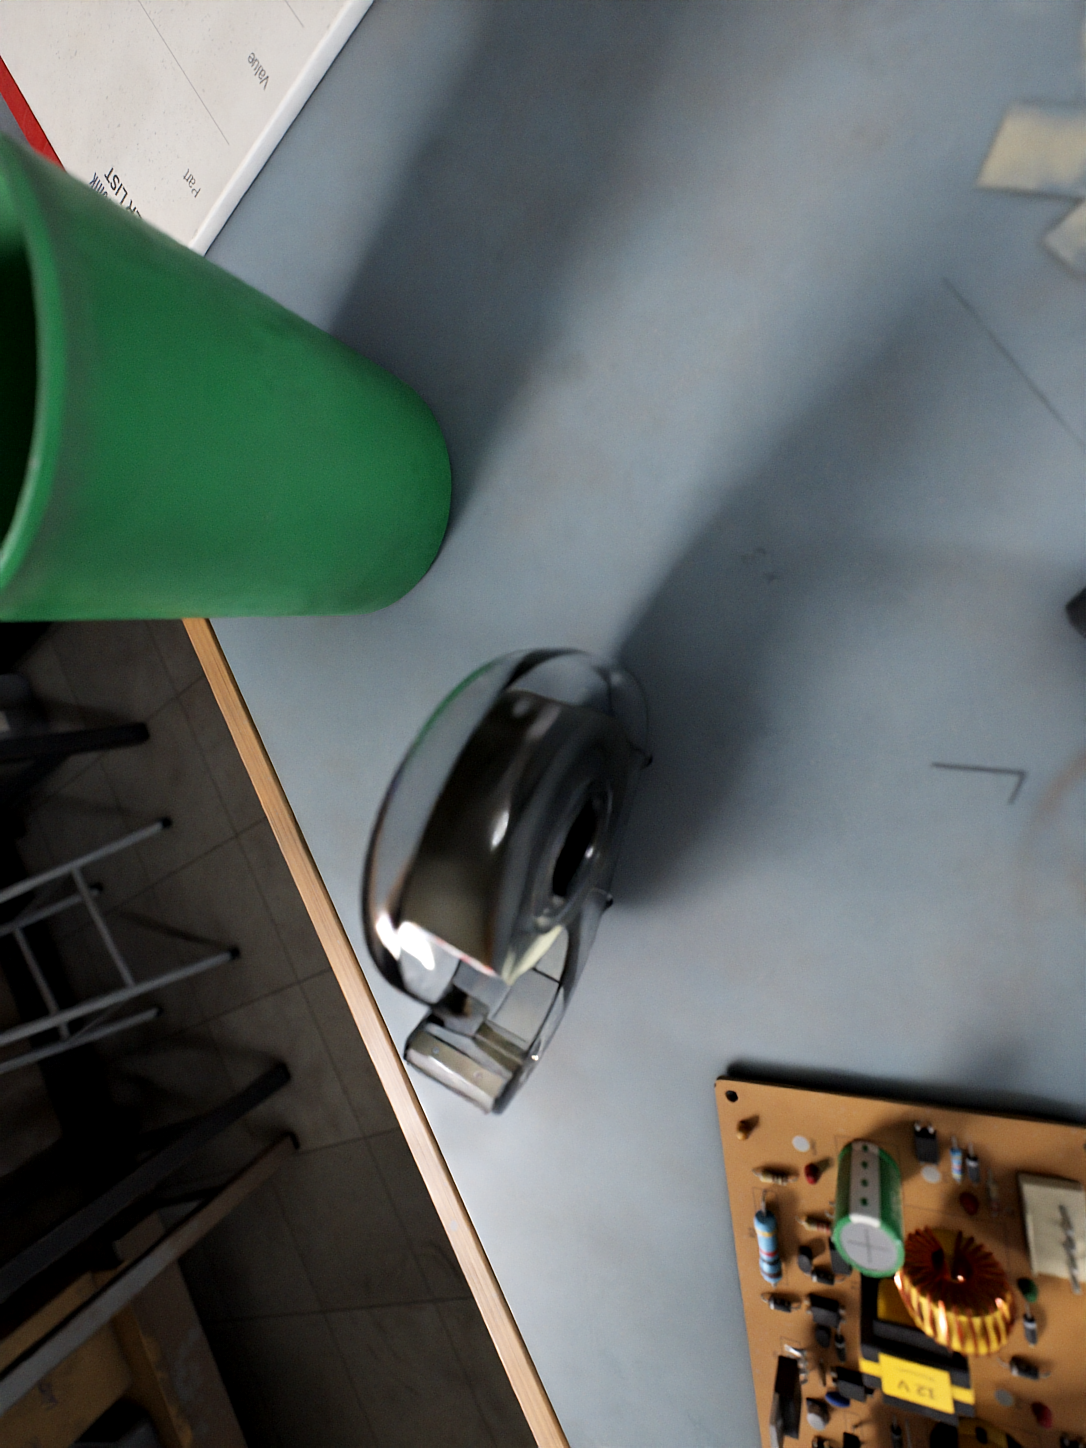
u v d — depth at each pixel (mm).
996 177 124
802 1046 155
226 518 120
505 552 175
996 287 126
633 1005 172
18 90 230
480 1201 199
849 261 136
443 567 183
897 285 133
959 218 127
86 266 93
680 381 152
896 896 143
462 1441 1248
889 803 142
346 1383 1368
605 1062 177
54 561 102
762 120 140
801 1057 155
